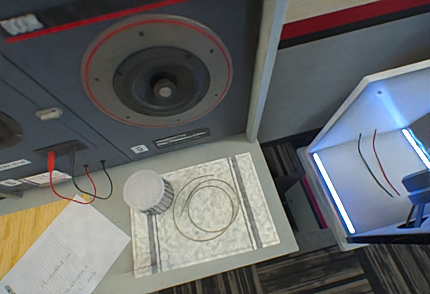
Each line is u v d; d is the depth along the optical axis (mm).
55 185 616
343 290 1208
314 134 1595
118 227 556
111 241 542
